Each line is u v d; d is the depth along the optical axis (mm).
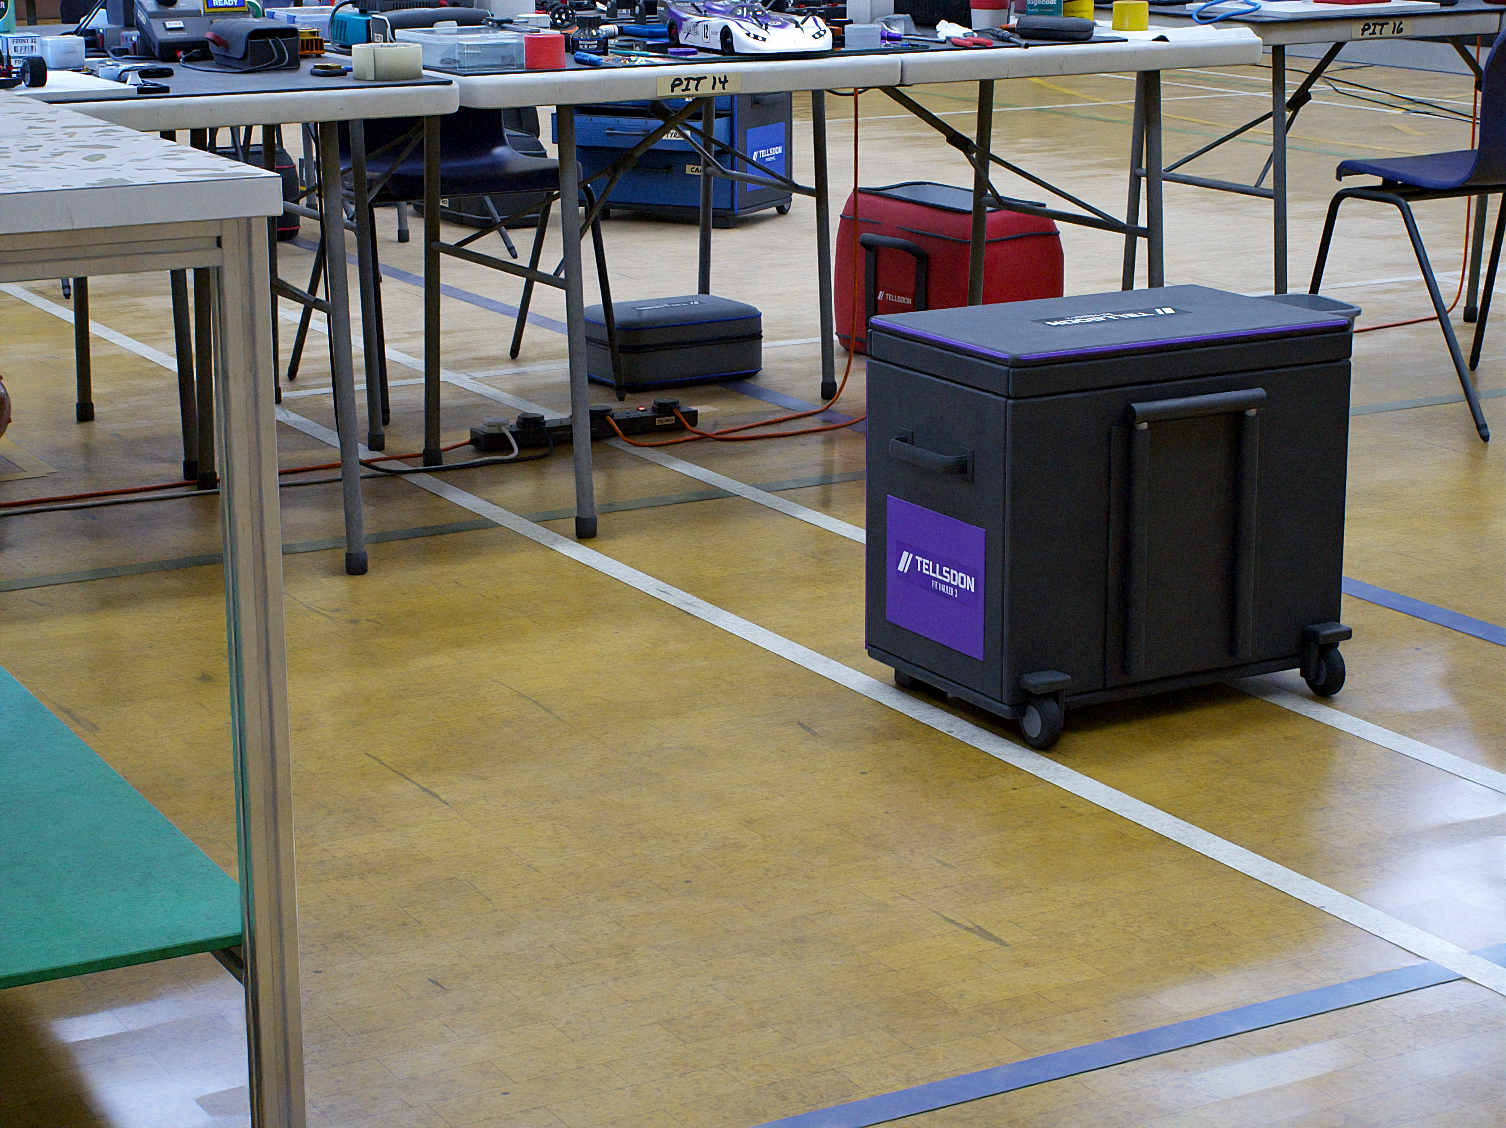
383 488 5268
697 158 8377
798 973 3091
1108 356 3764
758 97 8360
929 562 3913
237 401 2426
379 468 5347
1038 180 5462
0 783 2959
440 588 4601
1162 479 3836
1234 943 3165
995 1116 2754
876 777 3706
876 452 3997
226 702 4026
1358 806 3591
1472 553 4782
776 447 5584
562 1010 2999
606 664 4194
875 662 4197
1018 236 6176
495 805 3610
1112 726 3904
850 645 4282
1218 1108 2769
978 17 5432
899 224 6320
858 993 3038
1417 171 5829
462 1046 2914
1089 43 5224
